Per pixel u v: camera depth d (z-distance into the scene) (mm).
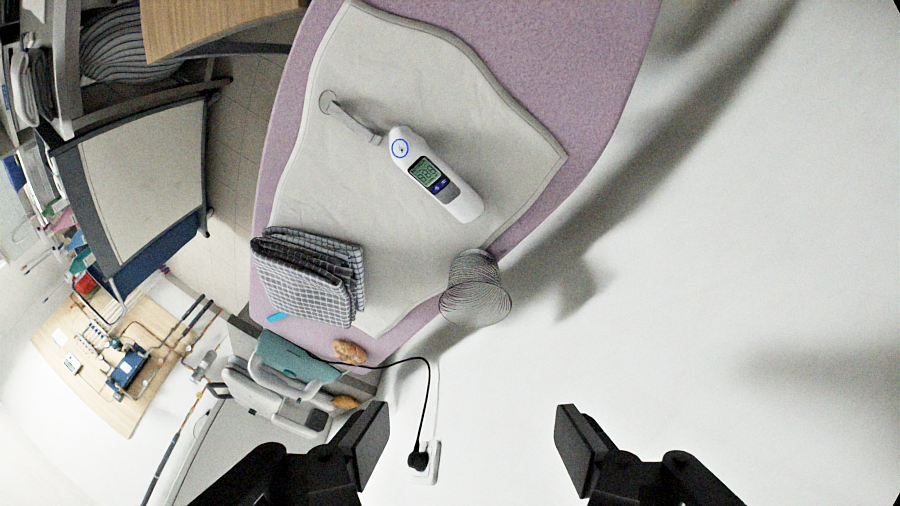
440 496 314
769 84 143
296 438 1025
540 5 167
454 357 538
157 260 1049
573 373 272
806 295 88
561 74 204
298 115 256
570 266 379
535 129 241
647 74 397
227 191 1372
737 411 105
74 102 251
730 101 201
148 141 660
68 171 331
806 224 99
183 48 226
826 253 77
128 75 461
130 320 1583
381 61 215
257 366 560
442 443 396
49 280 929
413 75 222
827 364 55
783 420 70
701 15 273
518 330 408
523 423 289
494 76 216
